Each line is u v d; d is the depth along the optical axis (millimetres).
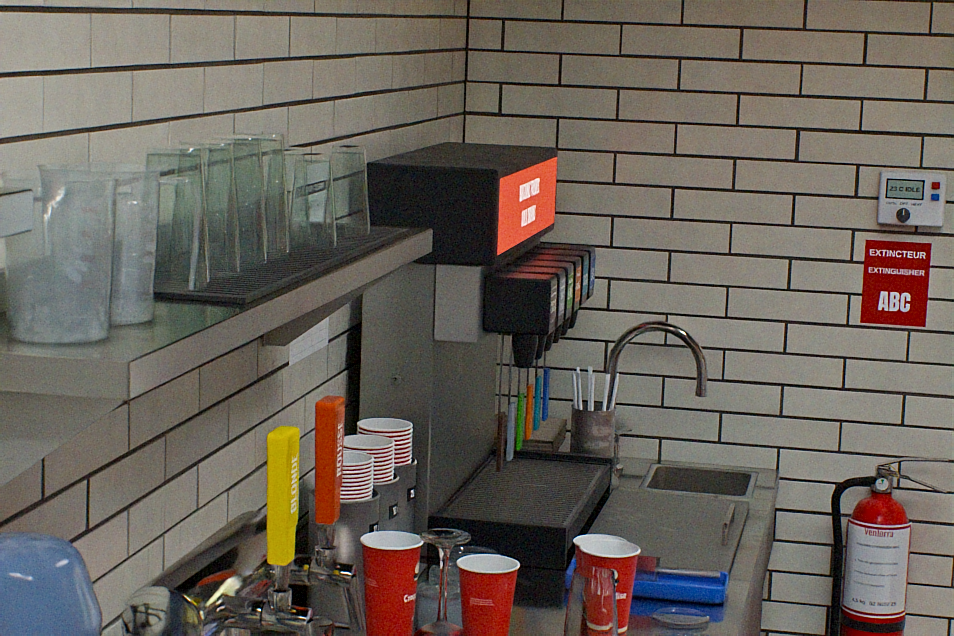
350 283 2402
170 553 2519
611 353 3896
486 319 3249
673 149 4005
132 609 1857
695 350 3858
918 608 4033
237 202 2686
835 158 3938
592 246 3700
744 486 4011
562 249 3655
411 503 3159
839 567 3959
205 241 2518
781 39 3927
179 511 2543
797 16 3915
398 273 3241
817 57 3917
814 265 3979
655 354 4072
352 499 2908
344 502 2892
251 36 2698
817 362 4004
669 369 4071
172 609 1849
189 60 2467
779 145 3958
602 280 4074
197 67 2497
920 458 3903
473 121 4081
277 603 1889
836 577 3963
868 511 3895
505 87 4057
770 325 4014
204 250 2442
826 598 4070
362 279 2456
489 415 3766
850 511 4034
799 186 3961
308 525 3094
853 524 3908
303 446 3082
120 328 1873
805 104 3937
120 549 2347
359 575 2918
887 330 3968
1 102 1952
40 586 1391
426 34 3711
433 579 3025
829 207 3955
